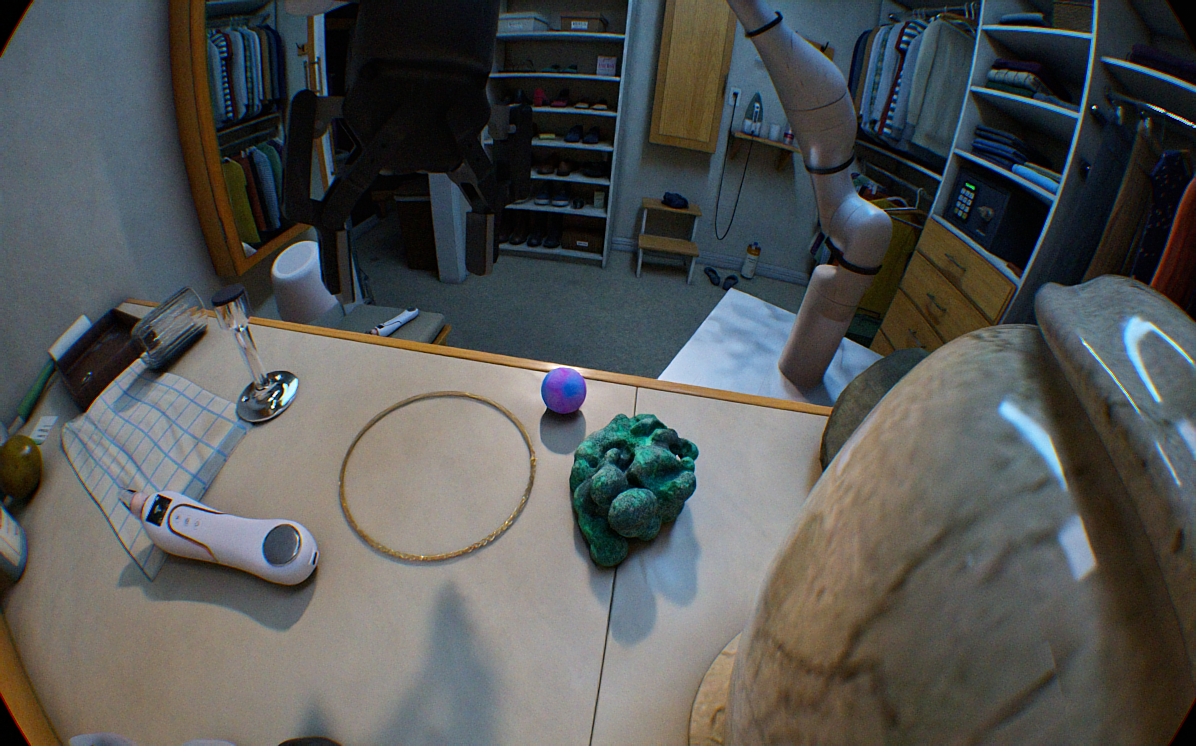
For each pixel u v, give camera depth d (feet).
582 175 7.232
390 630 0.589
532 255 8.322
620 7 5.585
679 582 0.731
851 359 2.445
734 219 8.124
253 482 0.755
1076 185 1.661
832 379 2.254
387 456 0.889
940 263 3.871
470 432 0.976
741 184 6.893
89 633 0.262
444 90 0.530
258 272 2.689
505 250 8.318
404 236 7.200
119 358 0.865
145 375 0.927
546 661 0.594
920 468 0.171
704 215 8.189
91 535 0.441
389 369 1.119
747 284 8.365
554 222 8.234
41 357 0.693
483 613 0.649
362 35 0.390
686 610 0.685
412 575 0.682
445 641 0.595
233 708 0.363
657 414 1.081
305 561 0.595
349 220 5.139
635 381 1.173
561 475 0.909
